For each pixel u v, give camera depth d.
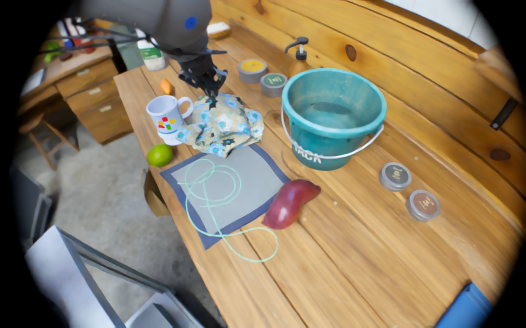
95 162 1.796
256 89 0.853
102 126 1.742
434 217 0.510
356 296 0.439
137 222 1.485
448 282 0.445
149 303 1.064
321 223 0.534
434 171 0.557
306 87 0.615
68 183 1.668
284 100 0.516
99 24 1.718
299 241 0.509
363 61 0.609
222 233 0.519
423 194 0.547
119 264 0.771
